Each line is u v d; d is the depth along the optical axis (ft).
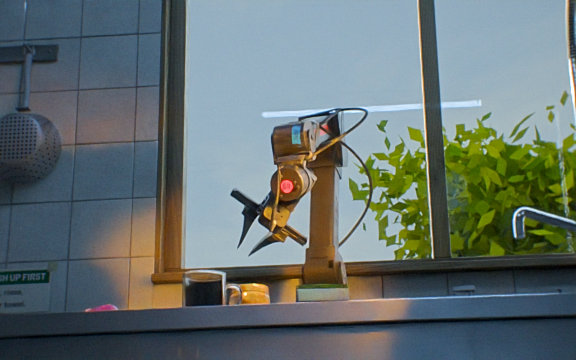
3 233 8.935
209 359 6.281
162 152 9.049
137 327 6.346
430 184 8.939
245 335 6.308
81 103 9.274
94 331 6.364
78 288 8.711
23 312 8.688
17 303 8.708
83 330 6.372
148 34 9.440
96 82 9.328
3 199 9.038
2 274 8.804
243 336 6.307
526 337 6.151
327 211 7.131
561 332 6.142
